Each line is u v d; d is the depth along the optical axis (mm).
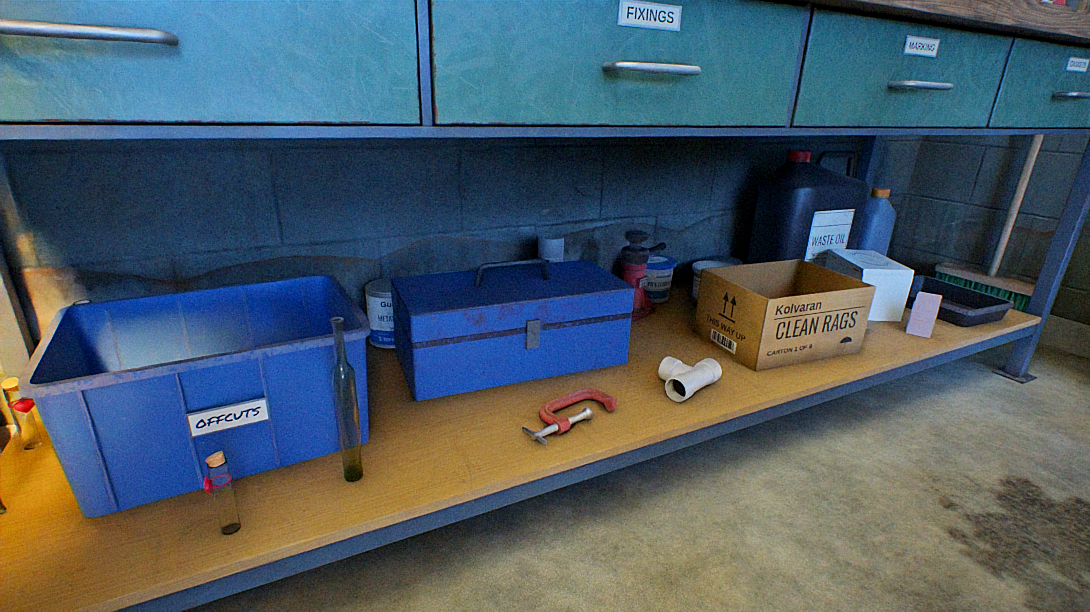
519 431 934
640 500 1070
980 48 1010
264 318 1005
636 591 873
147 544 682
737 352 1214
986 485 1147
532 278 1157
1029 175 1779
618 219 1569
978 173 1949
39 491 762
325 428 841
